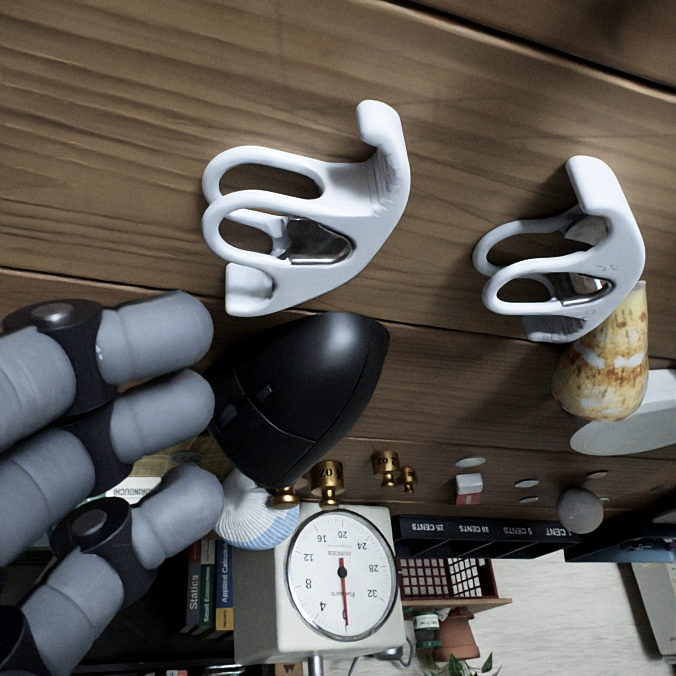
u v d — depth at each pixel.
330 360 0.293
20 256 0.250
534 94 0.202
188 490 0.094
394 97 0.198
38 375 0.069
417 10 0.176
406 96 0.198
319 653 0.525
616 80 0.200
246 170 0.219
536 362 0.366
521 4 0.175
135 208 0.231
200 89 0.190
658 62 0.195
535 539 0.687
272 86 0.191
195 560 1.678
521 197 0.243
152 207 0.232
